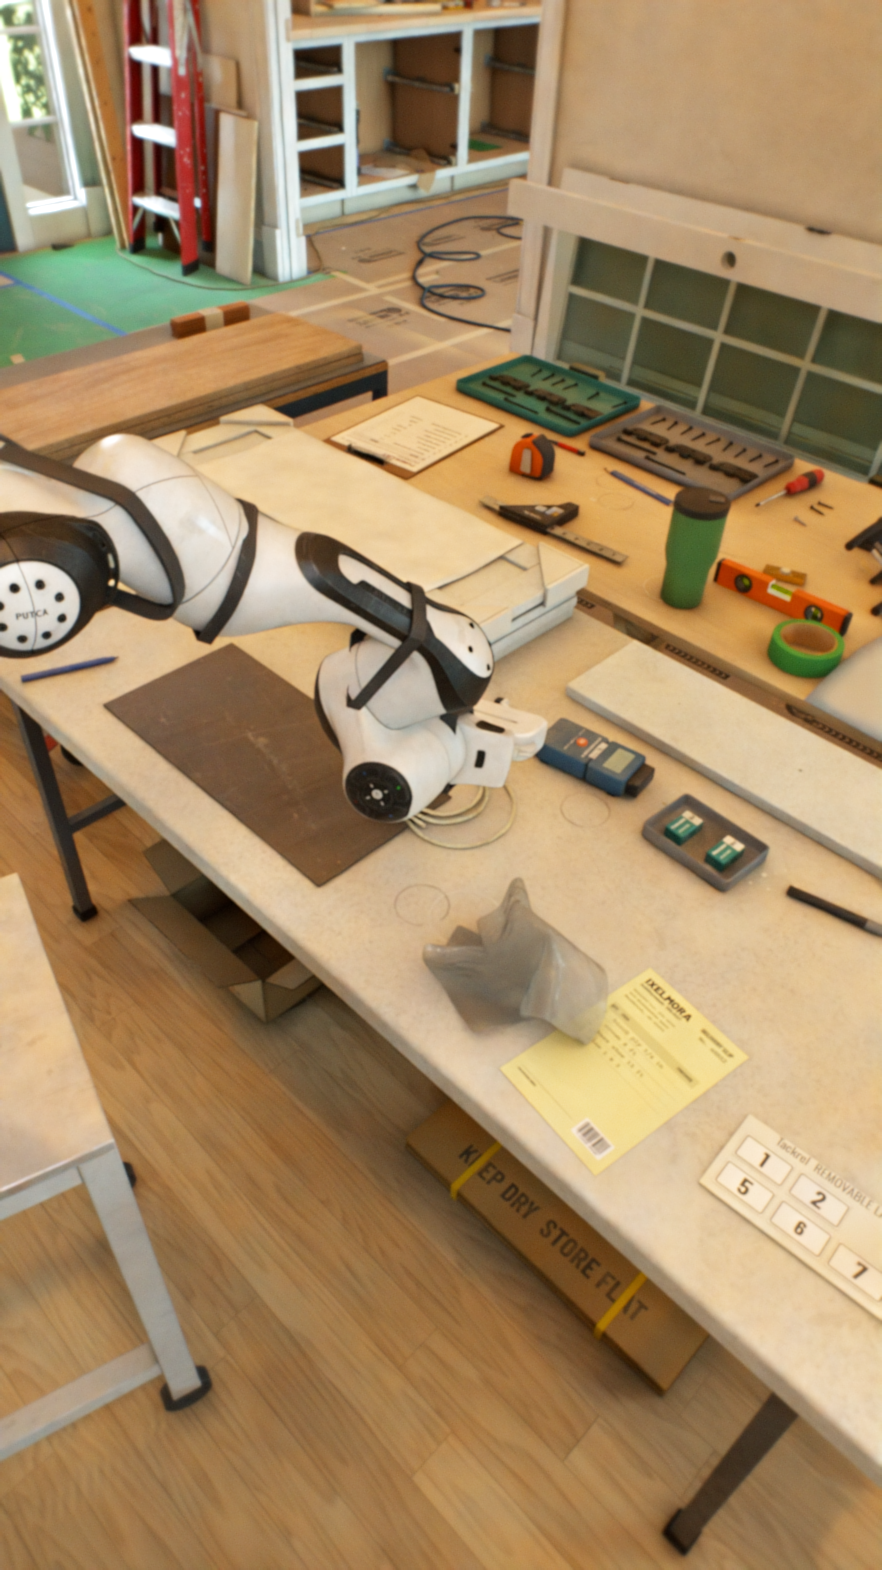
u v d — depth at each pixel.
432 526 1.674
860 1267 0.900
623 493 1.920
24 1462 1.430
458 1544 1.376
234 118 4.759
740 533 1.821
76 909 2.123
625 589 1.675
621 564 1.732
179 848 1.289
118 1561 1.352
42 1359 1.526
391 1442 1.460
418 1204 1.714
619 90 3.488
